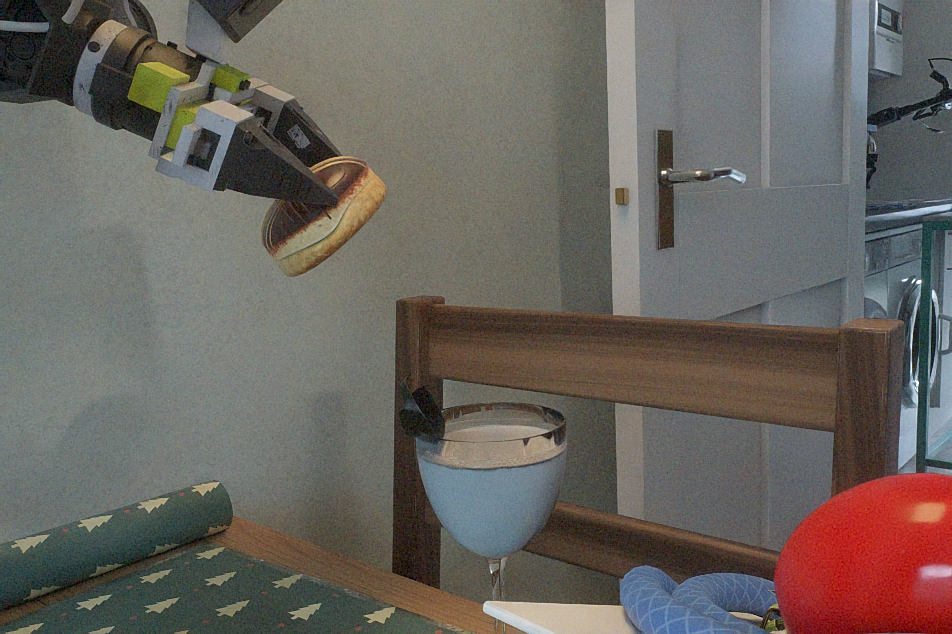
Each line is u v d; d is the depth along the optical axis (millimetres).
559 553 661
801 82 1448
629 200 1032
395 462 760
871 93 3699
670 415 1120
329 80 864
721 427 1278
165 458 748
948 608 174
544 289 1169
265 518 834
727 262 1229
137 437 727
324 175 504
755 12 1288
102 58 481
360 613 534
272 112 565
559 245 1190
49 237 663
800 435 1542
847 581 187
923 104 2684
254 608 547
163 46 501
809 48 1467
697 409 584
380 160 923
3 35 475
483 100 1048
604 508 1323
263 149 451
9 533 652
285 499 851
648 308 1059
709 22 1173
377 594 559
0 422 643
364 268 914
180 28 736
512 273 1112
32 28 466
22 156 644
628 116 1018
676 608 211
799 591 199
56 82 483
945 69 3504
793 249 1426
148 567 618
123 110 493
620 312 1062
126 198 708
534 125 1130
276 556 627
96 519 607
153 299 731
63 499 682
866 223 2180
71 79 496
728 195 1219
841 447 512
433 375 743
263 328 820
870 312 2356
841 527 195
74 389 684
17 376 650
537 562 1193
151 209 725
